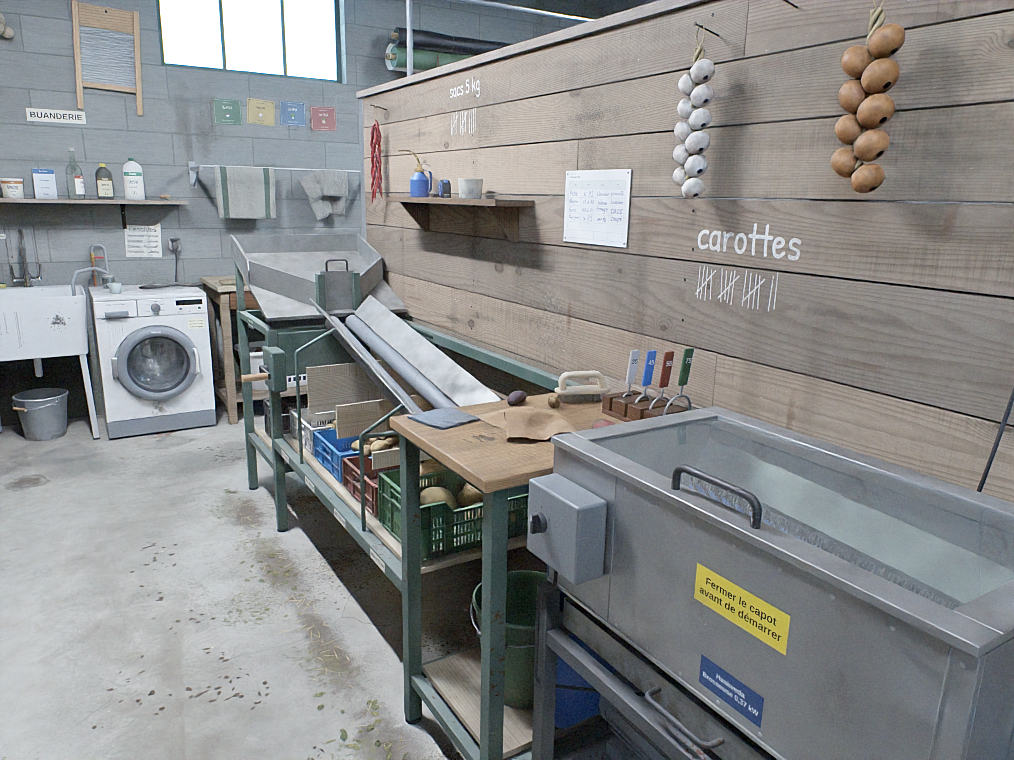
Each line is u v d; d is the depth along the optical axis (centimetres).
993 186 122.5
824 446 139.1
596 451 133.8
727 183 170.2
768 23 156.0
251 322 320.8
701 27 164.5
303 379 506.3
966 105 127.0
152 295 425.9
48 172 428.3
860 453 135.6
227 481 375.0
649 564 122.2
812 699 96.9
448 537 207.4
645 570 123.3
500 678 161.0
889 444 143.2
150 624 250.7
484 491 146.4
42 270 447.3
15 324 397.7
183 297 435.6
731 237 170.9
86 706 210.4
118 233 464.3
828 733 95.3
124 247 467.7
